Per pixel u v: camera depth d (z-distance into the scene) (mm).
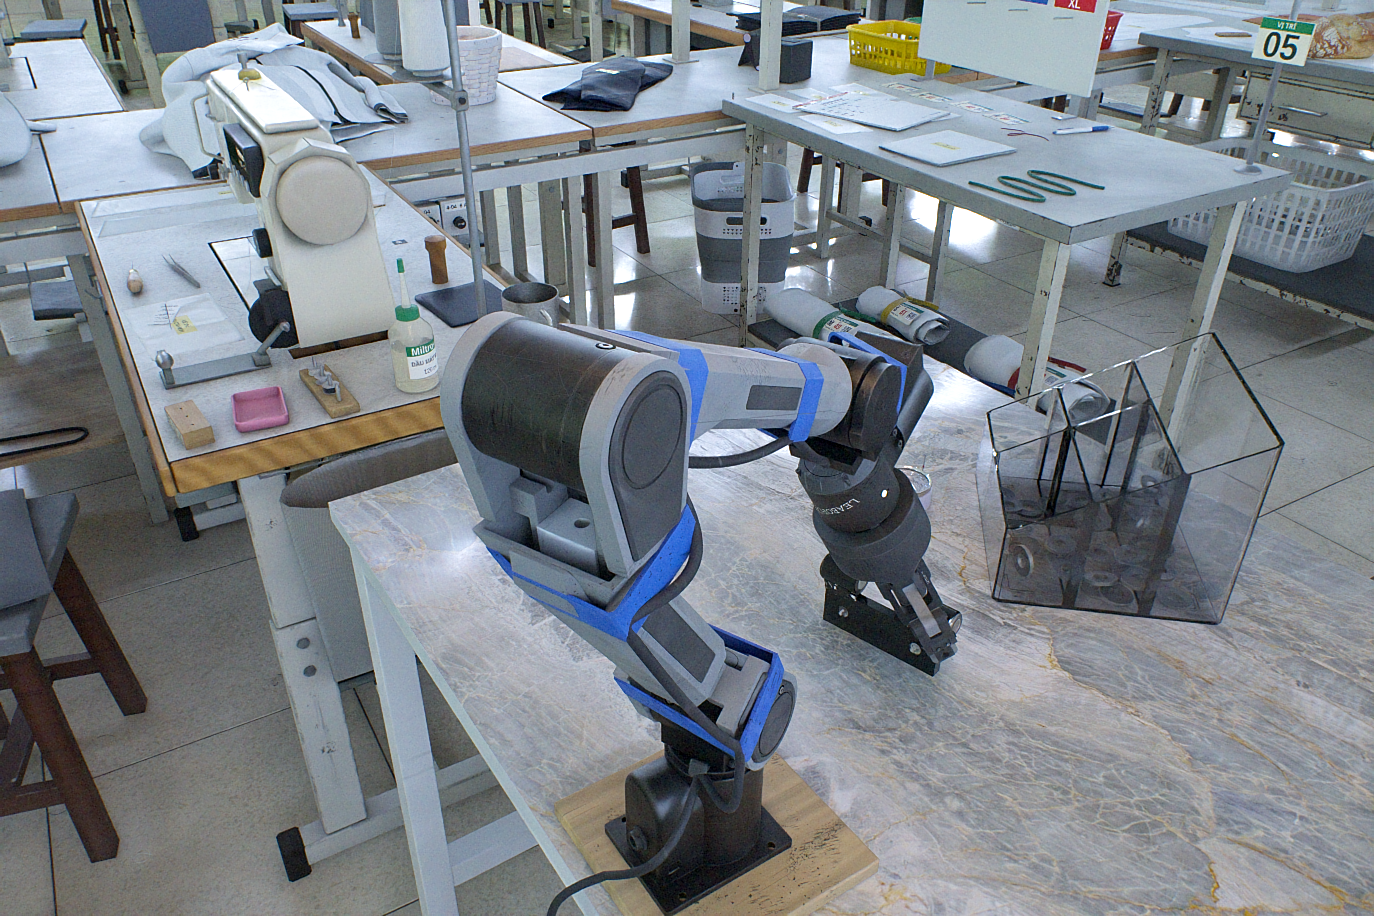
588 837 705
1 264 1987
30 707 1493
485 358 410
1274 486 2524
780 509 1062
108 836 1618
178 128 2185
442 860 1337
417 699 1194
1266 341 3215
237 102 1483
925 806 744
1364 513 2427
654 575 440
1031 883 691
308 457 1259
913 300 2787
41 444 2265
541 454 400
